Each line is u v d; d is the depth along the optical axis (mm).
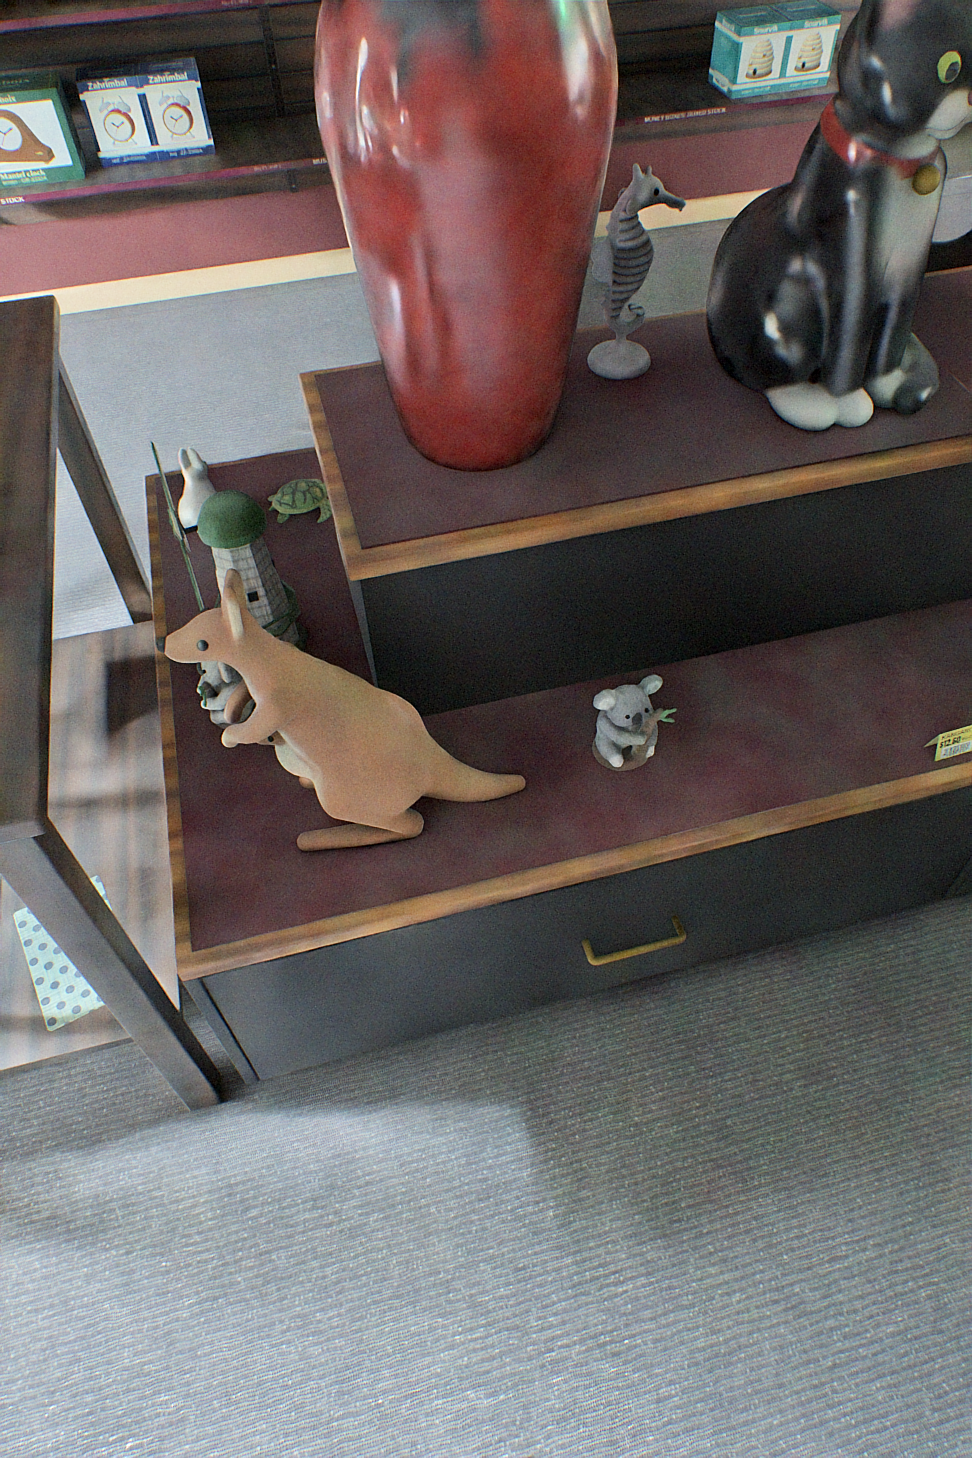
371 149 860
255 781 1251
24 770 868
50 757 1623
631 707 1174
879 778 1237
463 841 1189
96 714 1680
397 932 1158
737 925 1407
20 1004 1352
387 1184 1375
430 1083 1463
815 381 1269
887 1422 1194
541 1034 1507
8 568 1037
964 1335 1249
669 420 1220
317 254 2983
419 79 807
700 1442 1185
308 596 1465
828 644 1385
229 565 1239
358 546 1086
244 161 2495
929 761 1252
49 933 1002
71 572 2193
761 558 1252
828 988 1545
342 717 1026
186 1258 1320
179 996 1357
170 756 1284
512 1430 1195
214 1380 1233
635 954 1297
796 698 1323
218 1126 1429
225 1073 1477
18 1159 1405
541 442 1164
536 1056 1485
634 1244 1322
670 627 1307
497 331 990
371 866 1169
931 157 1022
